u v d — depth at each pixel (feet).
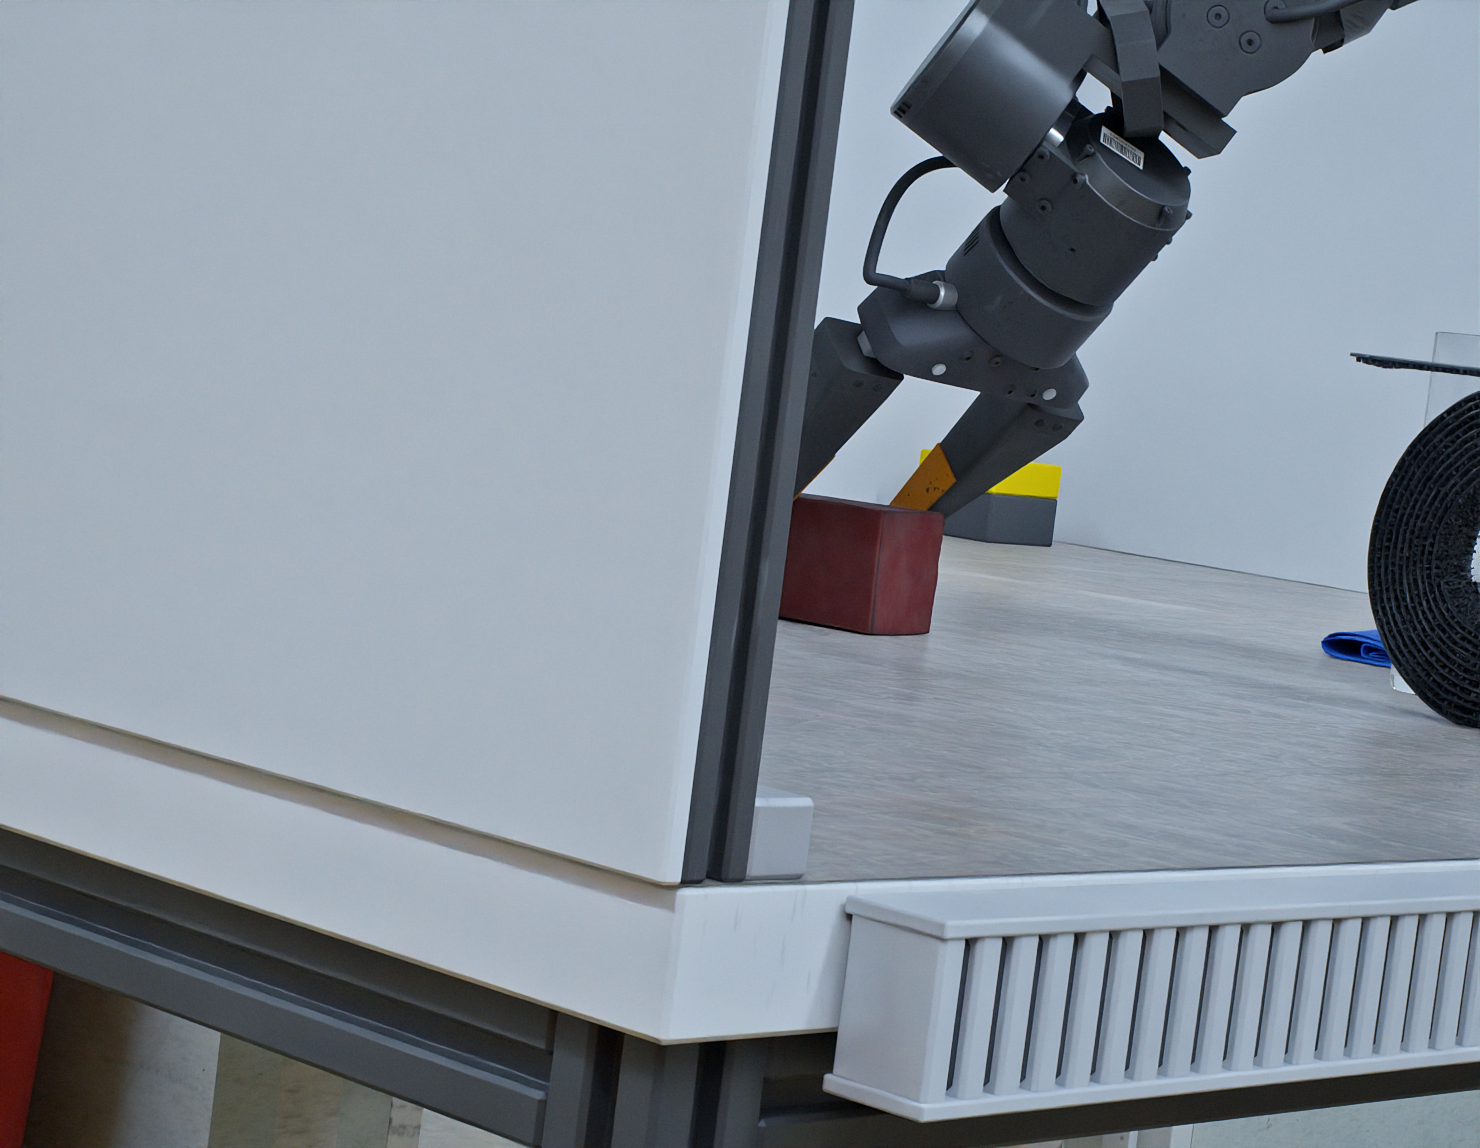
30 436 2.983
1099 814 3.143
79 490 2.932
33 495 2.978
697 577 2.428
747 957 2.512
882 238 4.537
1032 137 4.429
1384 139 7.454
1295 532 7.577
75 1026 7.563
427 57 2.644
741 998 2.513
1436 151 7.363
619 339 2.490
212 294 2.816
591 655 2.499
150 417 2.868
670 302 2.455
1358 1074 2.900
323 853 2.727
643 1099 2.522
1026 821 3.032
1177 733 3.961
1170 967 2.702
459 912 2.616
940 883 2.651
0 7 3.036
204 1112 7.264
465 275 2.606
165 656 2.843
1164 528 7.820
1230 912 2.741
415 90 2.652
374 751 2.659
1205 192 7.774
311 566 2.718
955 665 4.480
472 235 2.602
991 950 2.547
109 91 2.922
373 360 2.675
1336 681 4.989
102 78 2.929
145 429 2.872
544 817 2.527
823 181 2.458
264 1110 7.352
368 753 2.664
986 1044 2.558
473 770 2.581
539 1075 2.635
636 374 2.477
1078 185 4.440
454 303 2.613
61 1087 7.589
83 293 2.938
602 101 2.510
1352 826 3.288
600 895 2.512
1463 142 7.318
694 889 2.468
